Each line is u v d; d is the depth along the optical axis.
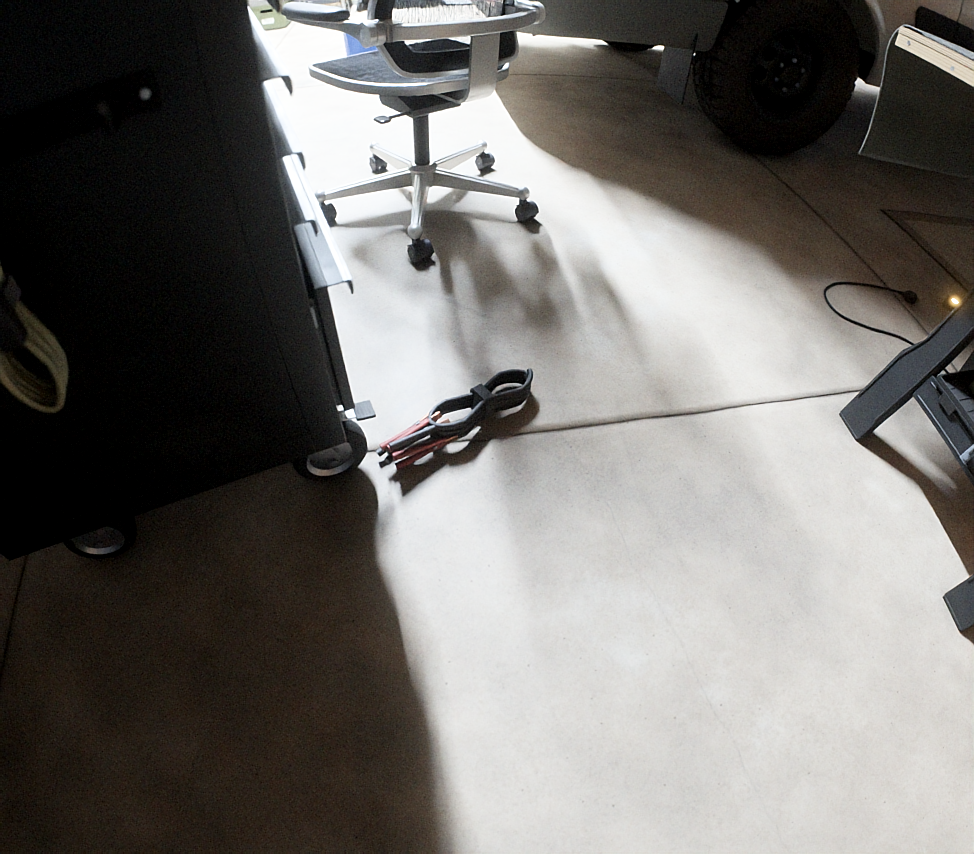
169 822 0.561
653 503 0.956
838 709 0.704
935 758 0.629
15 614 0.719
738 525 0.929
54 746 0.594
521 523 0.921
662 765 0.666
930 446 1.067
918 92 0.781
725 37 1.668
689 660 0.770
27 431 0.509
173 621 0.761
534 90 2.412
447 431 0.984
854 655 0.762
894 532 0.918
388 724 0.695
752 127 1.960
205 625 0.764
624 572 0.868
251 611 0.788
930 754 0.635
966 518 0.937
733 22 1.641
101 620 0.742
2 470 0.522
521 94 2.357
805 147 2.256
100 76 0.323
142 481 0.660
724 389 1.148
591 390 1.127
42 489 0.576
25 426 0.504
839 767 0.643
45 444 0.536
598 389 1.130
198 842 0.550
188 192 0.437
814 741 0.674
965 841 0.526
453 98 1.196
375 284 1.329
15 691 0.634
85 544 0.748
